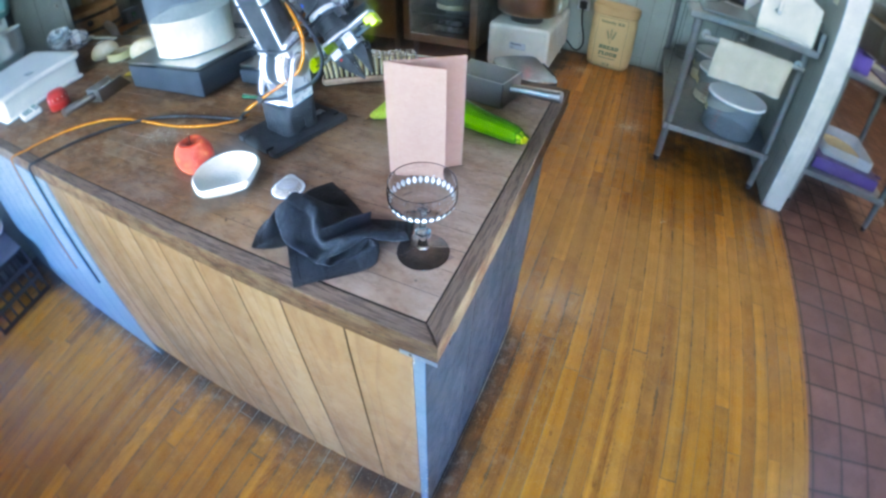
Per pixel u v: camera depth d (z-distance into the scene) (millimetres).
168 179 724
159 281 903
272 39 681
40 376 1367
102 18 1978
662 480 1171
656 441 1264
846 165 1913
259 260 582
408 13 3236
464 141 795
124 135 854
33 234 1480
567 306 1663
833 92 1577
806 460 1143
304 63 743
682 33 3123
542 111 886
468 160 751
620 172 2308
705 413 1319
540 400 1388
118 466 1167
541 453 1260
